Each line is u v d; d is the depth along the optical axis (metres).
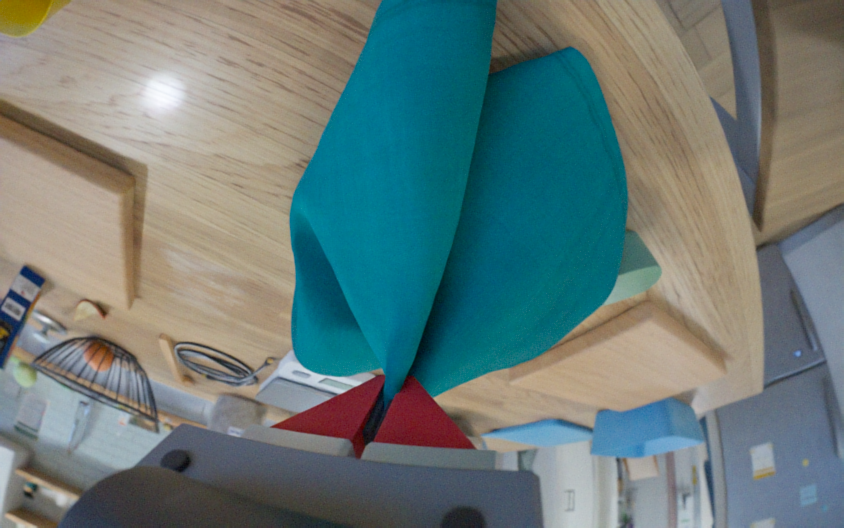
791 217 0.111
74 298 0.352
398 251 0.088
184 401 1.675
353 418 0.089
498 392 0.387
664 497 3.577
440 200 0.083
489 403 0.430
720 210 0.114
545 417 0.470
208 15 0.090
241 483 0.051
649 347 0.211
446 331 0.103
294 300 0.205
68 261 0.231
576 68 0.082
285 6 0.088
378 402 0.098
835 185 0.072
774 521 0.508
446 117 0.077
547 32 0.081
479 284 0.101
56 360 1.357
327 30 0.096
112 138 0.141
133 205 0.183
